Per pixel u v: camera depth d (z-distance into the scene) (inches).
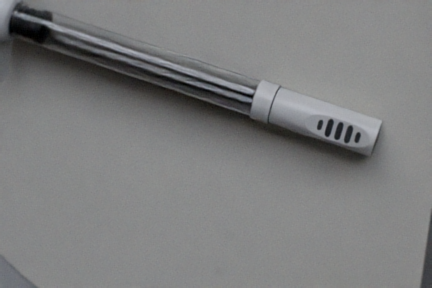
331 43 7.61
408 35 7.42
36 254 8.92
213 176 8.20
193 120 8.12
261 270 8.29
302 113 7.52
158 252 8.54
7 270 1.98
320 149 7.86
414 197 7.73
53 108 8.49
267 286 8.31
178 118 8.16
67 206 8.70
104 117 8.36
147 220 8.49
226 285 8.43
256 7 7.71
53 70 8.39
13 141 8.69
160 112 8.19
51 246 8.85
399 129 7.62
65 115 8.47
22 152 8.69
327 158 7.86
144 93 8.19
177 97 8.11
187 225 8.39
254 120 7.96
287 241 8.15
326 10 7.55
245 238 8.26
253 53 7.82
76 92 8.38
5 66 8.33
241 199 8.18
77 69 8.32
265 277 8.30
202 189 8.26
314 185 7.95
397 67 7.50
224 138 8.08
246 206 8.18
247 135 8.01
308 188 7.97
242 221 8.23
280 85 7.68
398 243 7.86
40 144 8.62
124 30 8.10
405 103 7.56
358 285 8.06
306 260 8.14
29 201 8.80
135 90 8.21
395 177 7.73
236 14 7.78
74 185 8.62
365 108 7.66
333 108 7.52
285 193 8.04
